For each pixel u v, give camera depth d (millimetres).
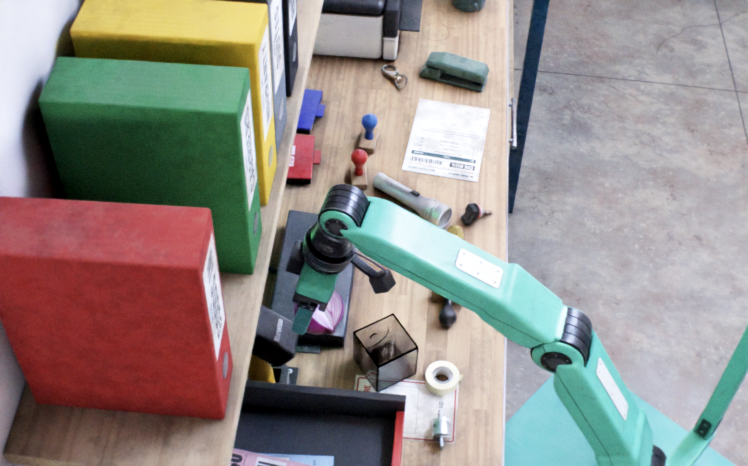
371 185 1996
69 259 855
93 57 1079
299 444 1375
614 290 3012
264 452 1365
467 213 1925
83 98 984
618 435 1436
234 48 1051
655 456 1551
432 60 2176
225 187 1054
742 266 3084
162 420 1035
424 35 2300
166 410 1030
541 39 2668
